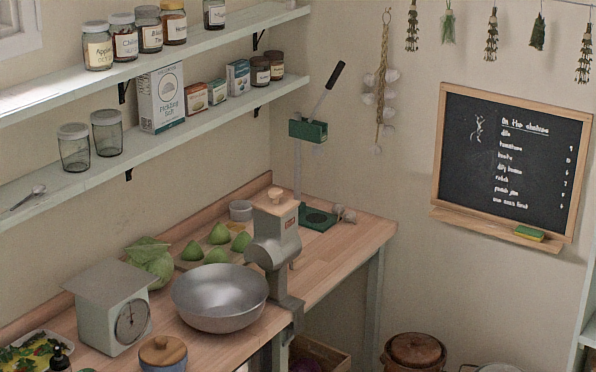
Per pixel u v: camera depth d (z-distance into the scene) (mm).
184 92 2599
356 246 2841
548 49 2445
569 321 2742
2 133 2140
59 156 2332
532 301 2799
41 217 2332
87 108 2376
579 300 2691
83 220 2479
